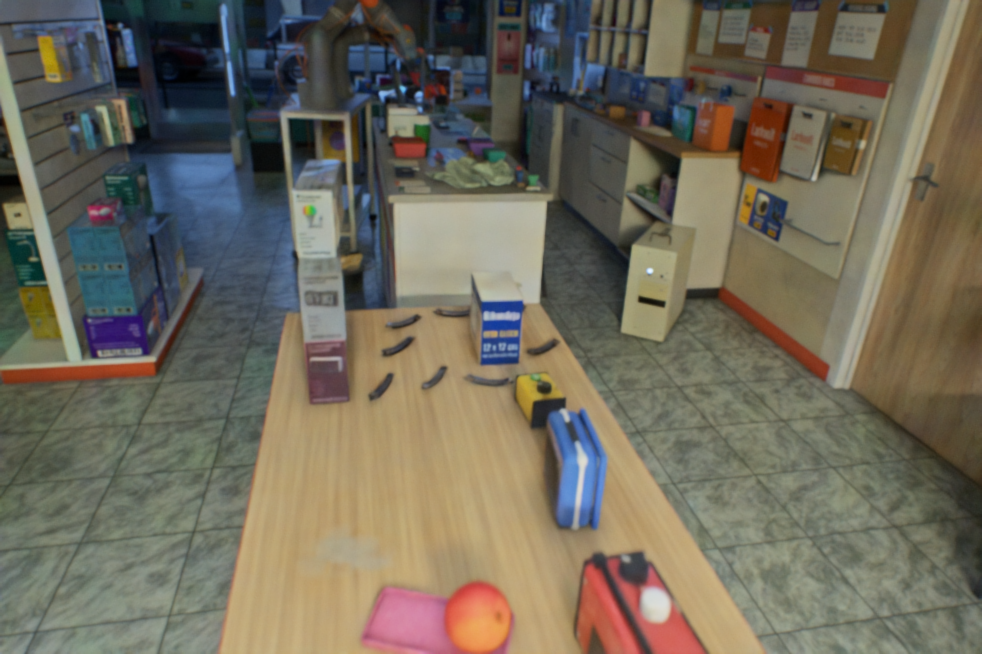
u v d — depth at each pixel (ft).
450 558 2.821
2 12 7.880
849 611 6.430
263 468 3.317
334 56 14.964
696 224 12.735
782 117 10.876
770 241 11.687
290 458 3.399
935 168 8.674
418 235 8.519
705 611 2.621
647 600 2.099
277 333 11.362
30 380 9.592
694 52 14.013
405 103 12.404
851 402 10.029
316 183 3.748
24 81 8.411
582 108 17.289
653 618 2.087
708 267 13.197
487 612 2.293
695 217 12.667
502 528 2.998
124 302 9.421
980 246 8.099
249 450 8.364
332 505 3.092
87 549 6.762
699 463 8.491
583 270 14.790
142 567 6.577
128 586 6.358
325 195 3.596
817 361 10.718
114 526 7.071
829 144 9.830
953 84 8.356
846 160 9.506
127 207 9.813
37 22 8.841
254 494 3.139
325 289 3.581
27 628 5.894
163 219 10.985
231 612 2.528
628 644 2.022
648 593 2.129
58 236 9.064
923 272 8.937
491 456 3.482
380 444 3.539
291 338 4.620
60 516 7.174
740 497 7.913
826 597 6.577
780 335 11.636
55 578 6.410
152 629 5.936
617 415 9.441
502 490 3.237
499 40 27.409
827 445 8.971
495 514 3.080
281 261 14.547
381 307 12.523
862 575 6.861
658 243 11.345
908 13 8.618
